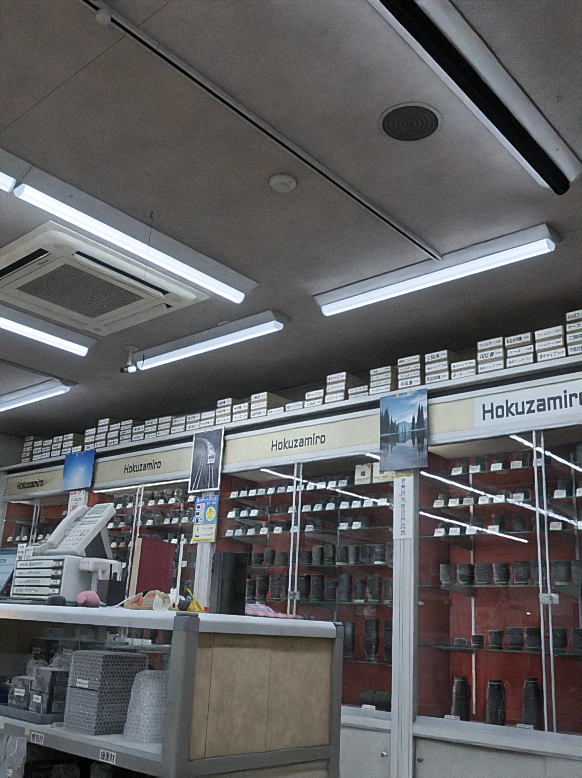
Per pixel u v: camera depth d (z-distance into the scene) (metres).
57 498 6.487
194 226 3.213
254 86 2.358
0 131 2.642
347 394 4.368
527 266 3.395
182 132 2.599
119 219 3.146
